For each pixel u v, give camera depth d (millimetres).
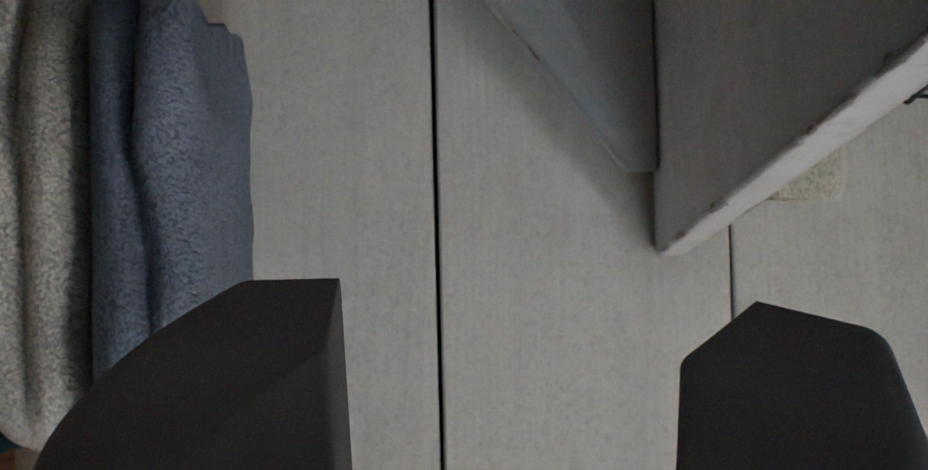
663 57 1228
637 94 1272
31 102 951
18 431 960
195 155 982
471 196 1324
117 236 946
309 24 1336
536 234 1322
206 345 211
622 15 1277
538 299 1318
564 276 1319
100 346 940
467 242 1322
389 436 1309
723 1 937
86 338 980
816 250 1318
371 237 1322
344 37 1334
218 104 1065
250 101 1214
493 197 1324
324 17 1336
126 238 947
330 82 1332
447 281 1319
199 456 185
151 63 941
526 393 1312
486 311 1317
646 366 1313
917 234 1319
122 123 957
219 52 1122
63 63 970
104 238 948
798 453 185
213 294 1010
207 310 223
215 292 1019
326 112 1330
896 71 583
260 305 224
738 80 894
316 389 210
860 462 184
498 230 1322
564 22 1277
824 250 1318
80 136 979
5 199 942
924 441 193
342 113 1330
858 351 213
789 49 751
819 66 688
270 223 1323
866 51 606
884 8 577
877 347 215
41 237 942
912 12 541
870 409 197
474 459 1308
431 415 1310
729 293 1318
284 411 204
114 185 949
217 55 1117
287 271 1320
